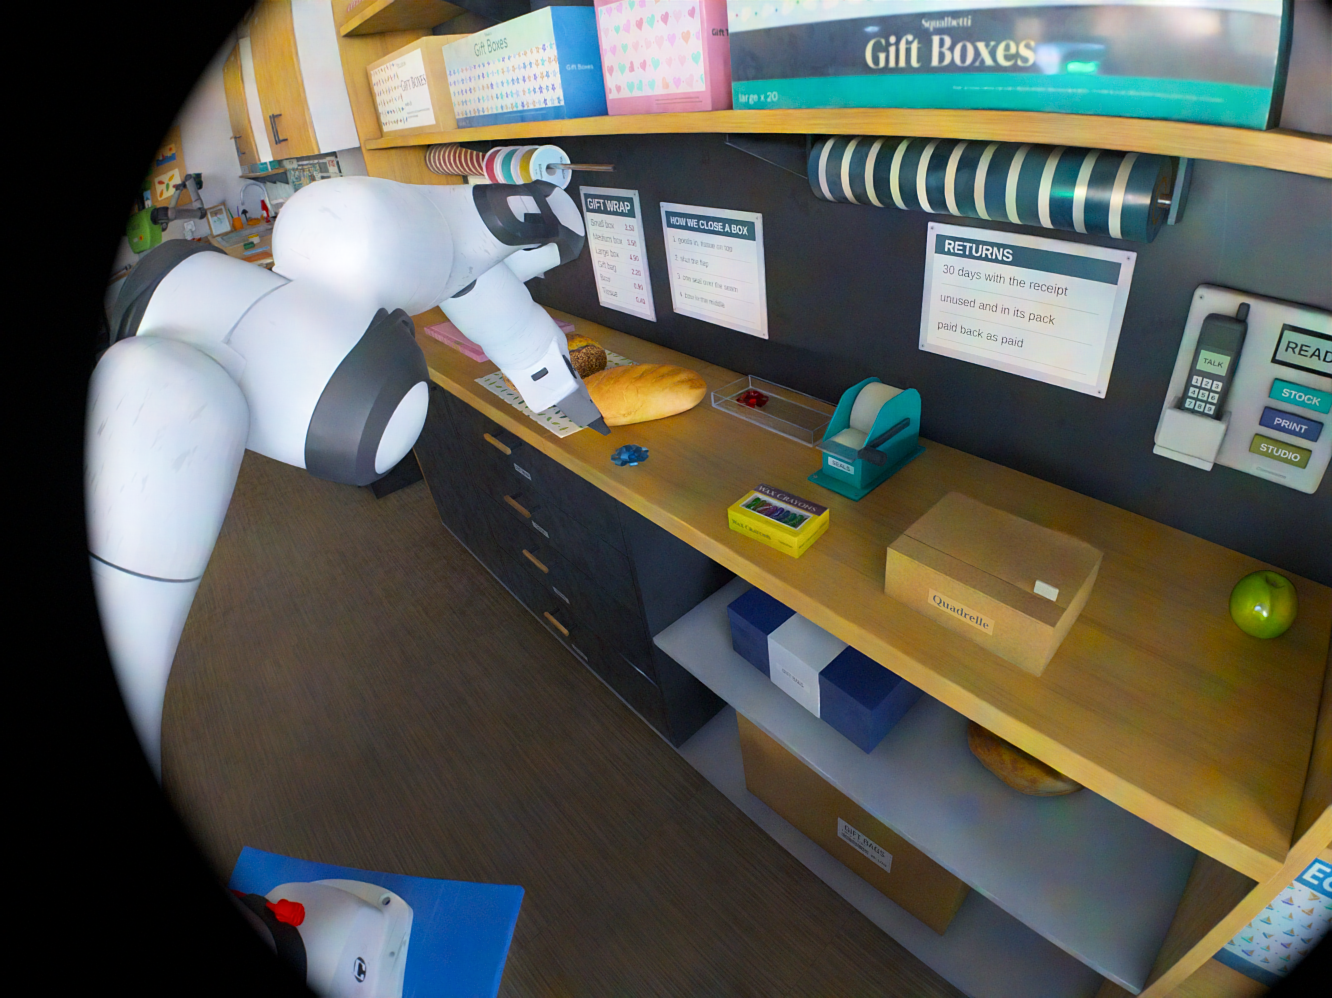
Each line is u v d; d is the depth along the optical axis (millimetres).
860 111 606
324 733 1578
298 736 1564
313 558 2245
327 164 2974
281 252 365
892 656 684
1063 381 861
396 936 485
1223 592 725
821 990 1085
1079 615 708
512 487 1440
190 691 1665
